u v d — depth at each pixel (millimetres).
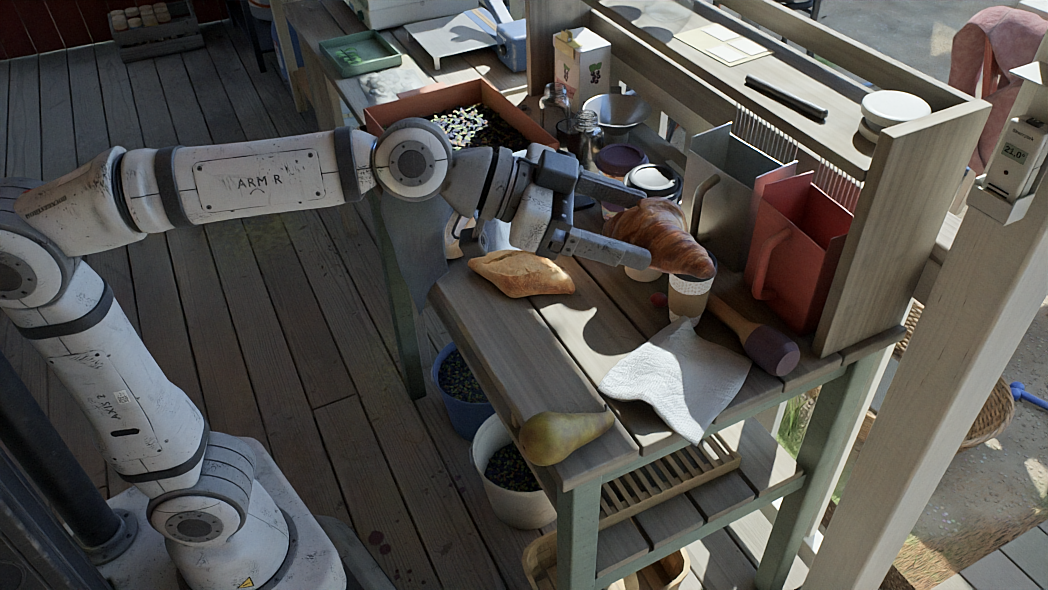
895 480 1144
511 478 1666
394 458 1814
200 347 2111
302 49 2061
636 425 932
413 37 1835
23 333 728
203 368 2050
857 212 865
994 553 1598
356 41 1809
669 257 692
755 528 1655
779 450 1276
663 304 1077
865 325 1009
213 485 912
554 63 1534
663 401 934
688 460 1264
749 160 1148
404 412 1920
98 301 746
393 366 2041
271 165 660
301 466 1802
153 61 3541
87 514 1024
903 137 793
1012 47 1703
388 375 2017
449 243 1154
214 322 2187
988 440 1646
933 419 1037
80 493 1002
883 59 933
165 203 658
